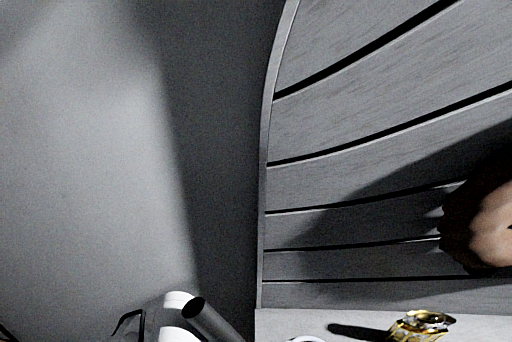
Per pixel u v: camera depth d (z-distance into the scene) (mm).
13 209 801
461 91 416
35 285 1081
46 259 935
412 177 472
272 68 402
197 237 695
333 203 524
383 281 612
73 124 569
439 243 520
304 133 446
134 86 487
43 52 489
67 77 506
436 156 455
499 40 396
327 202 513
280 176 500
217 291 821
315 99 418
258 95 452
